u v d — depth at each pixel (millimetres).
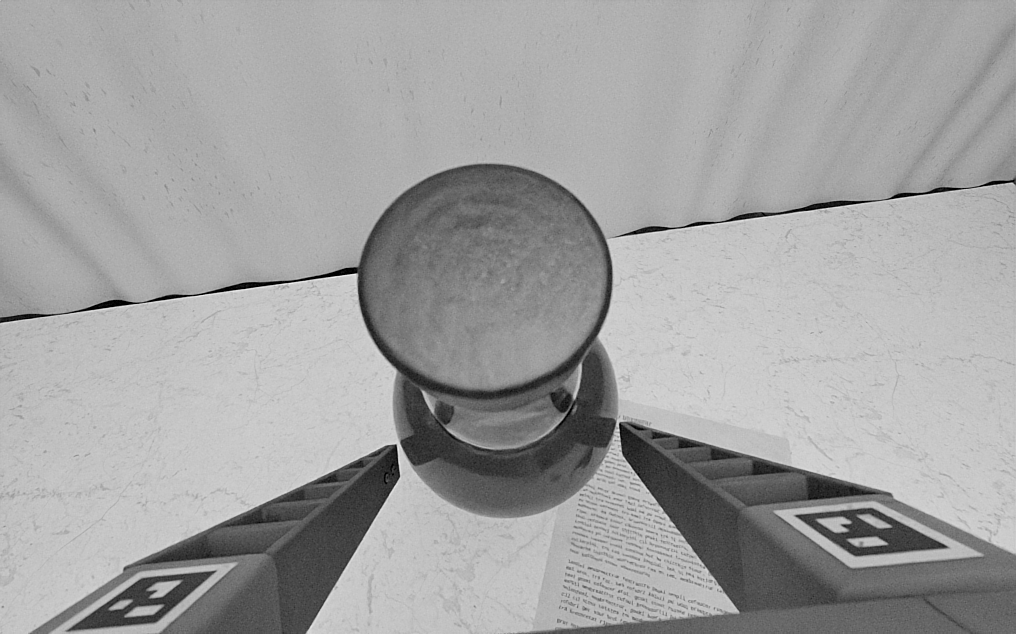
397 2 416
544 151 556
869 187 696
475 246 57
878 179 685
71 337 570
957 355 507
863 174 681
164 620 58
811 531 64
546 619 350
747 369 503
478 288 55
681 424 460
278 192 533
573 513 404
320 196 554
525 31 449
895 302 564
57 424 484
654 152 586
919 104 601
